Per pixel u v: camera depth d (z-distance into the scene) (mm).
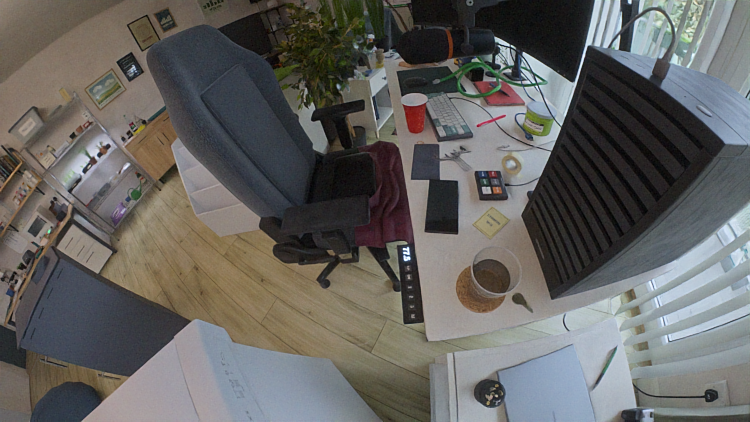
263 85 785
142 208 2229
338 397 637
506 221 448
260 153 707
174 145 1239
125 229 2042
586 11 307
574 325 828
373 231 827
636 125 139
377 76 1636
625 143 158
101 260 1642
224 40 592
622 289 294
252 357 440
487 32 310
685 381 296
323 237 673
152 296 1354
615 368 322
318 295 1213
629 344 601
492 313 346
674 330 391
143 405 213
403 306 414
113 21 1336
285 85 1192
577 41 375
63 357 376
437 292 391
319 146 1907
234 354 349
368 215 606
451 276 405
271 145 776
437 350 934
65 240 1234
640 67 128
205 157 495
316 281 1270
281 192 804
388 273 1125
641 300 611
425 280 410
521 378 379
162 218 1973
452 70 995
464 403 389
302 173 973
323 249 861
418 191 548
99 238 1600
